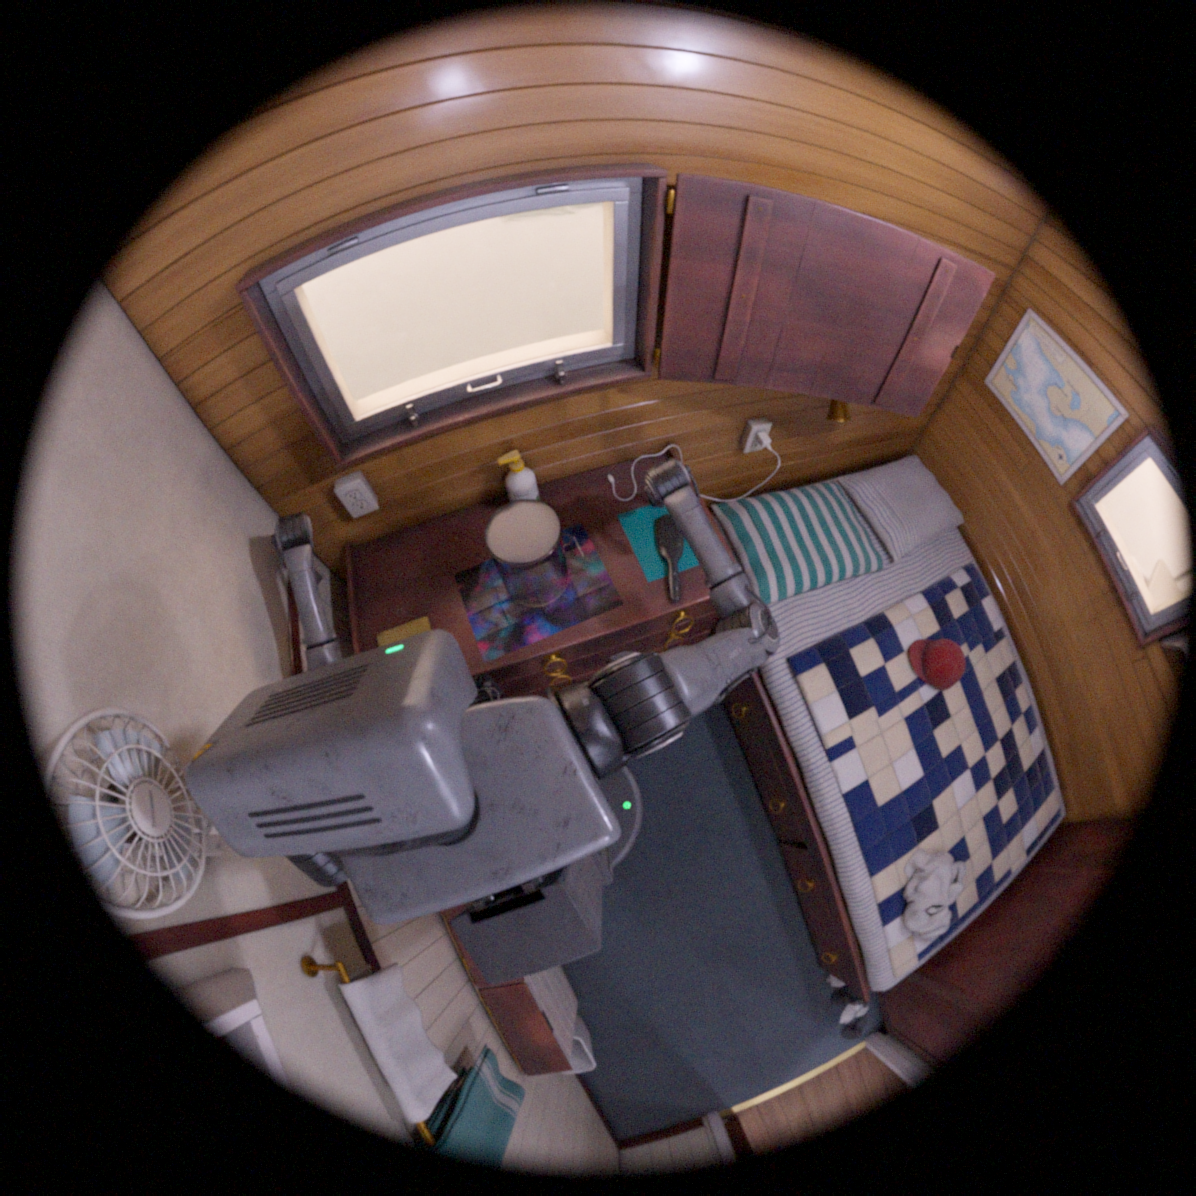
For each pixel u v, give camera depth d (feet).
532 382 2.838
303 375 2.061
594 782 1.315
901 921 2.920
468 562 3.580
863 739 3.842
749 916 4.545
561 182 1.613
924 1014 2.434
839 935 3.327
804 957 4.157
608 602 3.426
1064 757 3.331
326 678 0.799
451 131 1.170
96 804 0.469
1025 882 2.806
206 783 0.520
